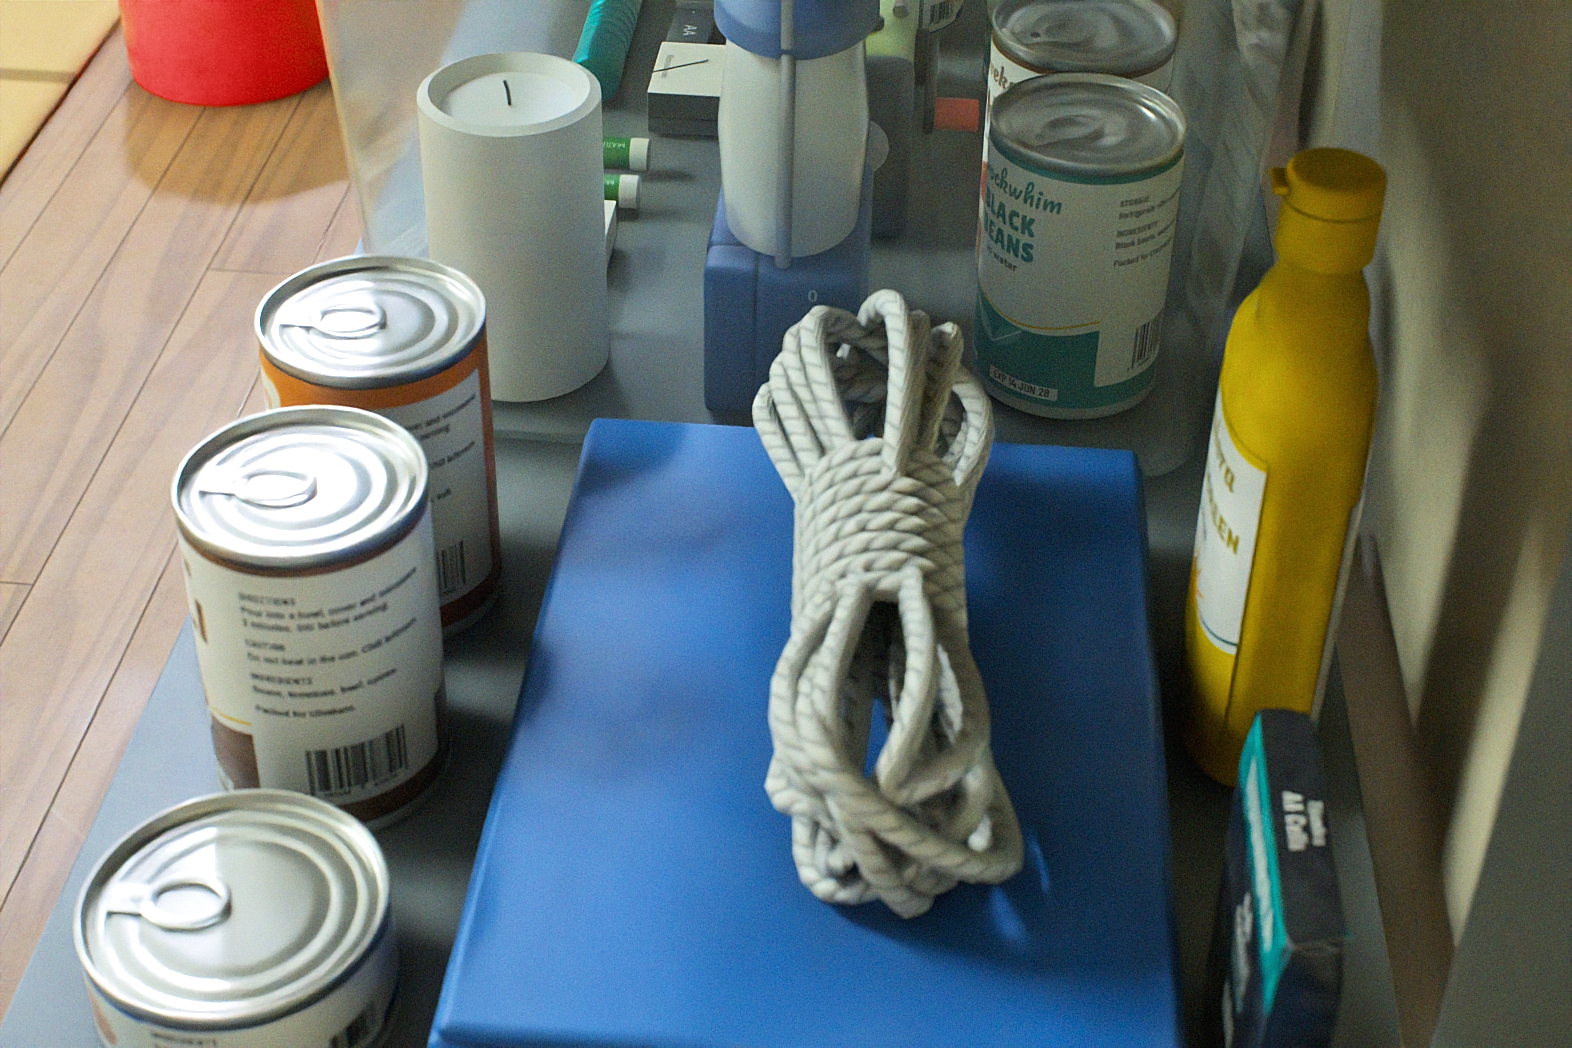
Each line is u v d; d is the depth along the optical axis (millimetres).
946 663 646
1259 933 581
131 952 633
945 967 626
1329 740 767
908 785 607
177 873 656
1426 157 841
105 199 2026
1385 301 900
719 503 791
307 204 2026
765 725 702
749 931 635
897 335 731
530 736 696
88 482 1695
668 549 770
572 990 617
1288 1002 558
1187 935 697
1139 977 625
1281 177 658
